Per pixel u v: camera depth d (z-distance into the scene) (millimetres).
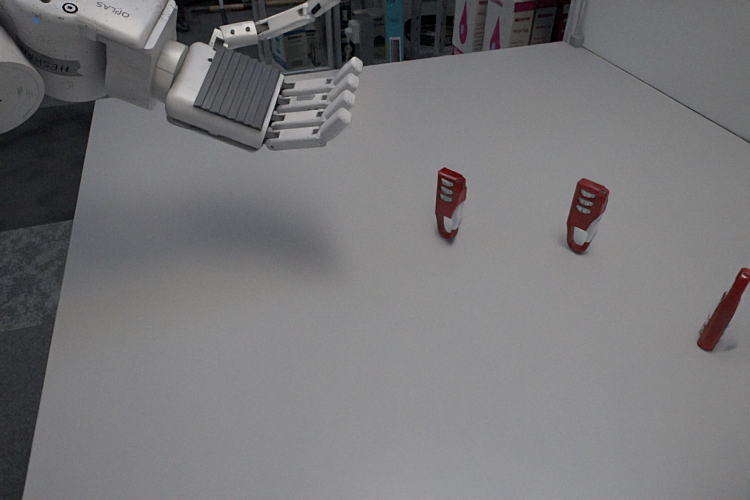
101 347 475
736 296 428
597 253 566
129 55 414
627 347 470
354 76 455
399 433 408
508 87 889
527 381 444
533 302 513
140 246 581
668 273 542
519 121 797
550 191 656
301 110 484
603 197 520
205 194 657
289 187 667
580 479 380
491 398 431
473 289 527
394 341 477
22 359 1414
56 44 406
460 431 409
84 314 505
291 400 431
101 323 496
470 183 670
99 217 622
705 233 591
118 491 376
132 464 391
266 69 486
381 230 599
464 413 421
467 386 440
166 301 517
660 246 574
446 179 539
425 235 592
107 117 817
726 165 698
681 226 601
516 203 637
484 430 410
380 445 401
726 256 561
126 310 509
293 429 412
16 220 1881
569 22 1026
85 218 621
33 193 2009
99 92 467
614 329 486
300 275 544
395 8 2581
